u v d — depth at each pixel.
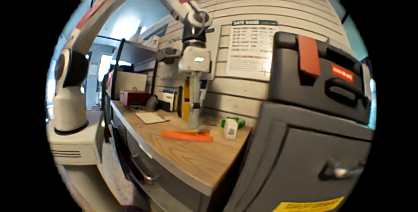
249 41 0.513
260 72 0.500
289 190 0.089
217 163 0.195
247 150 0.561
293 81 0.141
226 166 0.187
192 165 0.177
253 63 0.515
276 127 0.109
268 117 0.114
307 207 0.057
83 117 0.136
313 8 0.214
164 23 0.951
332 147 0.061
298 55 0.129
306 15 0.278
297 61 0.132
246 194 0.124
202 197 0.162
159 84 0.932
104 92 1.017
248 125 0.549
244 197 0.125
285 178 0.096
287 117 0.102
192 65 0.213
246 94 0.551
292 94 0.143
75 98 0.102
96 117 0.226
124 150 0.660
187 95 0.308
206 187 0.132
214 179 0.147
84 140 0.101
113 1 0.080
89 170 0.111
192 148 0.243
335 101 0.092
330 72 0.094
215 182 0.140
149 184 0.440
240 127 0.458
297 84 0.137
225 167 0.184
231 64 0.578
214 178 0.149
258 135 0.120
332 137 0.063
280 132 0.106
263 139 0.116
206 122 0.480
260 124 0.119
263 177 0.113
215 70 0.637
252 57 0.515
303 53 0.113
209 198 0.153
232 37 0.562
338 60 0.076
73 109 0.091
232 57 0.572
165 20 0.948
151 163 0.248
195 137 0.287
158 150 0.200
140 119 0.359
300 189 0.079
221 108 0.626
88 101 1.826
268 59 0.471
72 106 0.087
